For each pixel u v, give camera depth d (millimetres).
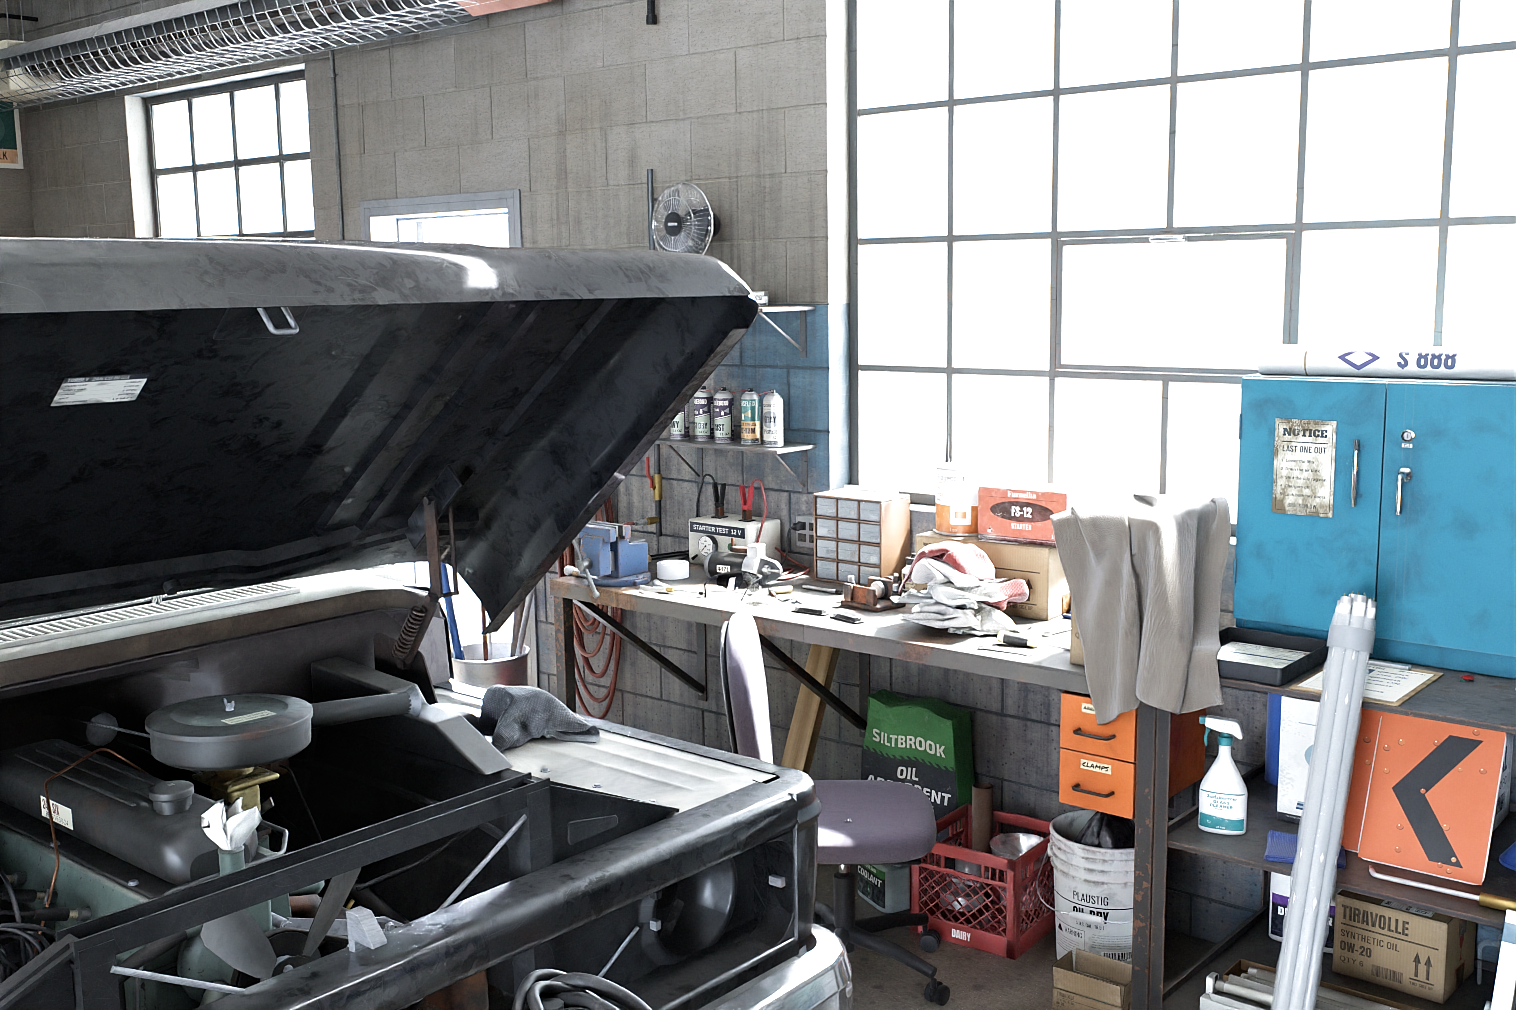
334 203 6328
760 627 4162
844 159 4704
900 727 4540
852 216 4738
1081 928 3912
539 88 5432
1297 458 3447
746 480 5022
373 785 2993
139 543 2705
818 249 4705
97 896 2328
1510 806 3556
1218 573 3520
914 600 3968
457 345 2620
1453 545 3252
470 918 2160
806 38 4638
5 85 7378
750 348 4937
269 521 2864
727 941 2691
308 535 2989
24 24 7907
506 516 3259
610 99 5208
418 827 2153
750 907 2778
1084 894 3888
